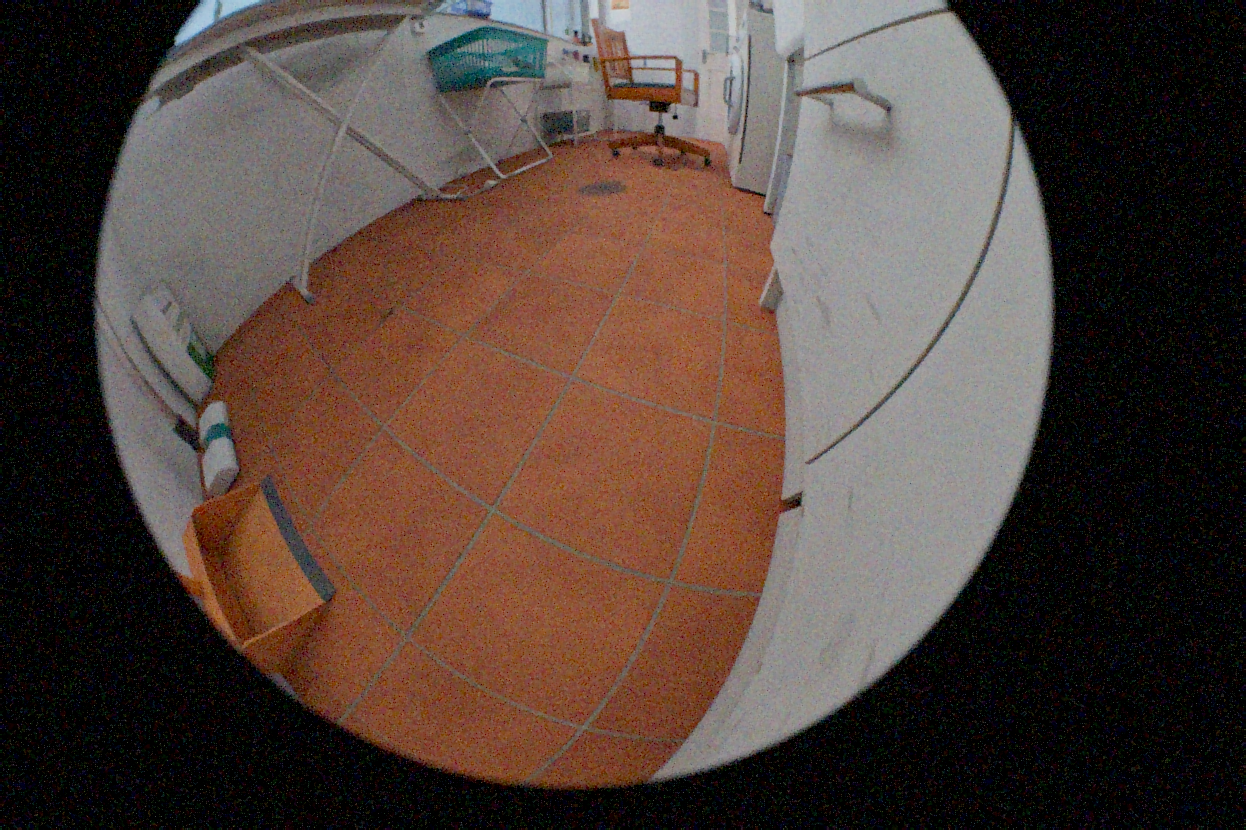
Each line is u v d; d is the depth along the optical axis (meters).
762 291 0.509
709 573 0.174
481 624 0.142
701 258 0.613
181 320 0.230
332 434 0.297
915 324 0.071
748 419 0.307
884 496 0.055
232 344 0.438
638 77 2.509
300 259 0.621
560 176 1.206
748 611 0.126
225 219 0.387
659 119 1.400
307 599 0.091
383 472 0.267
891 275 0.098
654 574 0.185
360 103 0.735
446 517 0.235
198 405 0.237
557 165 1.406
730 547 0.191
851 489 0.084
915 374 0.065
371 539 0.195
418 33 0.765
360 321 0.498
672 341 0.425
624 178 1.146
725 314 0.465
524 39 0.938
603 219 0.791
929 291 0.061
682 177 1.180
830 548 0.072
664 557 0.198
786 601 0.072
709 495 0.243
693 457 0.282
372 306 0.536
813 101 0.203
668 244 0.665
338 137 0.549
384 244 0.795
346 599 0.120
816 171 0.223
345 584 0.136
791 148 0.820
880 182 0.105
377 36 0.614
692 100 1.274
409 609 0.139
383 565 0.173
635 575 0.187
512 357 0.417
